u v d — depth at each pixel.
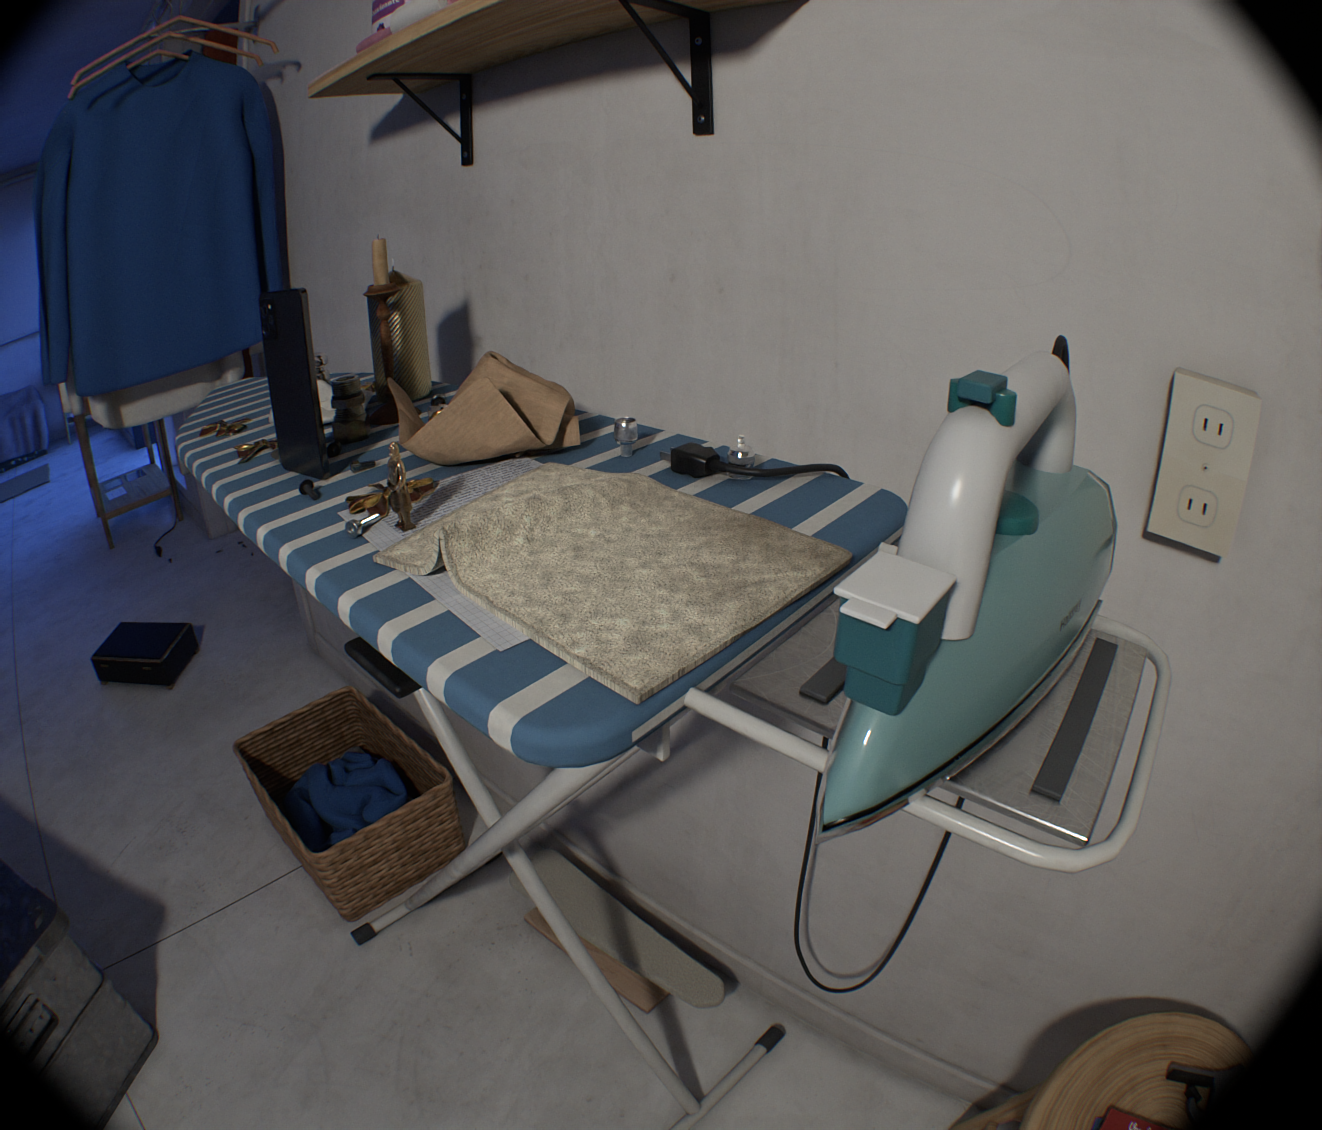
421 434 0.572
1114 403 0.452
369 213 1.048
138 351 1.111
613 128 0.680
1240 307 0.351
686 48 0.586
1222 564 0.417
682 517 0.484
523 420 0.600
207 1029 0.845
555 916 0.802
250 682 1.778
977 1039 0.726
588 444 0.640
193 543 2.595
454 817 1.249
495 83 0.767
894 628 0.213
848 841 0.785
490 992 1.013
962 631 0.248
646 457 0.606
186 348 1.189
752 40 0.539
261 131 1.157
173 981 0.917
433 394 0.832
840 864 0.806
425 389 0.818
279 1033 0.876
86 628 1.988
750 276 0.641
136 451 3.897
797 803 0.823
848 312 0.587
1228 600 0.419
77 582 2.292
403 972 1.035
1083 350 0.457
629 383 0.790
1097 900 0.564
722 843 0.949
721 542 0.449
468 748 1.412
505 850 0.806
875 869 0.768
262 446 0.677
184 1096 0.706
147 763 1.442
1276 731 0.400
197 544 2.585
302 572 0.446
